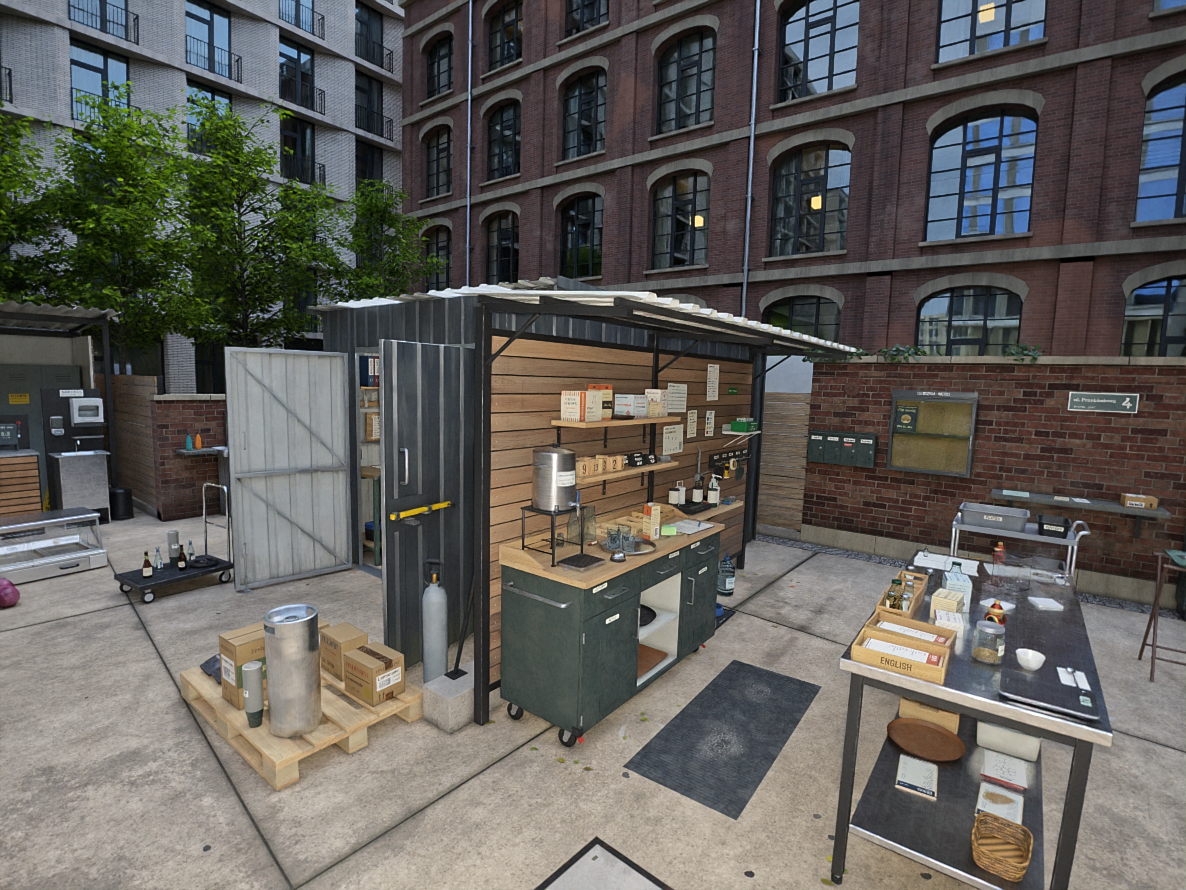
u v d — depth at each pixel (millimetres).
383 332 5057
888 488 6304
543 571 2814
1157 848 2268
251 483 4819
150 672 3465
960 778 2328
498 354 2803
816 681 3619
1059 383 5325
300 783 2568
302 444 5077
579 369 3466
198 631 4051
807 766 2791
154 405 6857
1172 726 3142
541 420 3238
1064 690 1767
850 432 6497
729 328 3110
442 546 3773
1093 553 5259
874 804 2176
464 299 4384
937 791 2250
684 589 3517
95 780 2513
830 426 6631
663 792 2591
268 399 4860
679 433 4528
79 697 3157
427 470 3593
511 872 2135
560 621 2787
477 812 2436
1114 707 3342
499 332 2920
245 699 2708
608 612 2868
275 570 5035
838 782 2677
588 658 2766
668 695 3419
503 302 2862
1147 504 4823
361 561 5606
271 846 2207
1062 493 5372
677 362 4408
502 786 2601
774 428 7047
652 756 2839
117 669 3480
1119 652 4078
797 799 2561
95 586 4811
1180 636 4361
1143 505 4838
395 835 2292
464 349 3798
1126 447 5062
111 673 3430
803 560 6183
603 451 3739
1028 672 1928
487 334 2844
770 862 2208
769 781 2678
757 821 2424
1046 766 2800
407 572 3534
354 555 5627
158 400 6829
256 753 2728
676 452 4518
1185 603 4639
